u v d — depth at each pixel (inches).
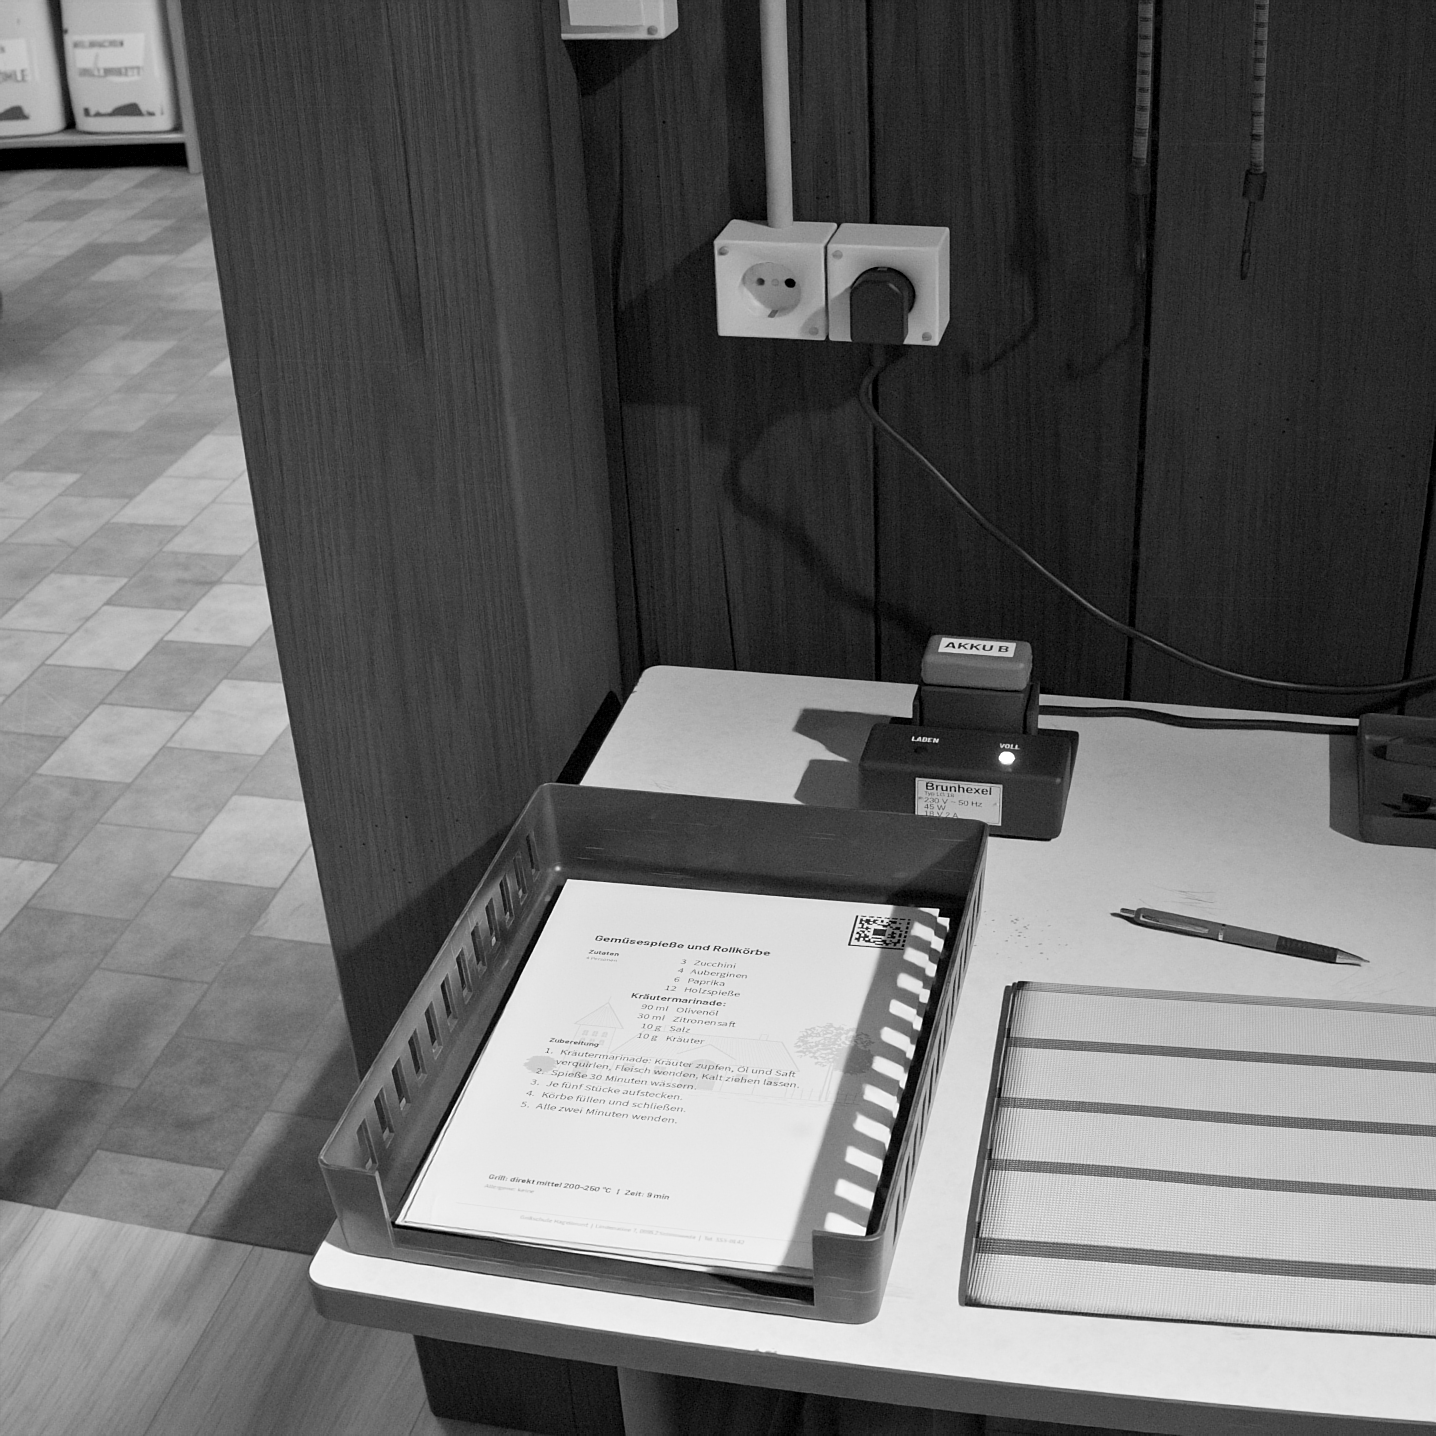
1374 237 49.54
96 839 105.02
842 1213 38.60
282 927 97.94
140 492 143.56
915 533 56.73
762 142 51.65
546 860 48.82
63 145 220.89
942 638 51.04
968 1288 37.18
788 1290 37.34
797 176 51.96
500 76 45.98
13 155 234.03
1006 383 53.81
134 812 107.16
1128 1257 37.54
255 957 95.91
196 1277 77.79
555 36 49.28
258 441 51.21
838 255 50.79
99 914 99.20
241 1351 74.40
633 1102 41.57
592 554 56.80
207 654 122.09
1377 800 50.82
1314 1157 39.65
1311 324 51.12
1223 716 54.82
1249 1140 40.17
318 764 56.32
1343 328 50.99
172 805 107.65
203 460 148.05
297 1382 73.05
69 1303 76.51
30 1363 73.72
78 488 144.78
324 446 50.89
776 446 56.22
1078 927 46.97
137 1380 73.07
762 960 45.55
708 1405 71.84
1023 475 55.12
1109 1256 37.58
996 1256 37.77
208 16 45.32
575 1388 68.68
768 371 55.07
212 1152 84.14
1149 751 53.43
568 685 55.80
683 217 53.20
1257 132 46.79
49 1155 84.00
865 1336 36.47
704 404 55.99
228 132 46.82
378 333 48.90
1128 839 49.97
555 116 49.98
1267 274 50.68
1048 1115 41.07
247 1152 84.13
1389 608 54.85
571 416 53.78
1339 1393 34.63
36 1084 88.05
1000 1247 37.96
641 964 45.56
